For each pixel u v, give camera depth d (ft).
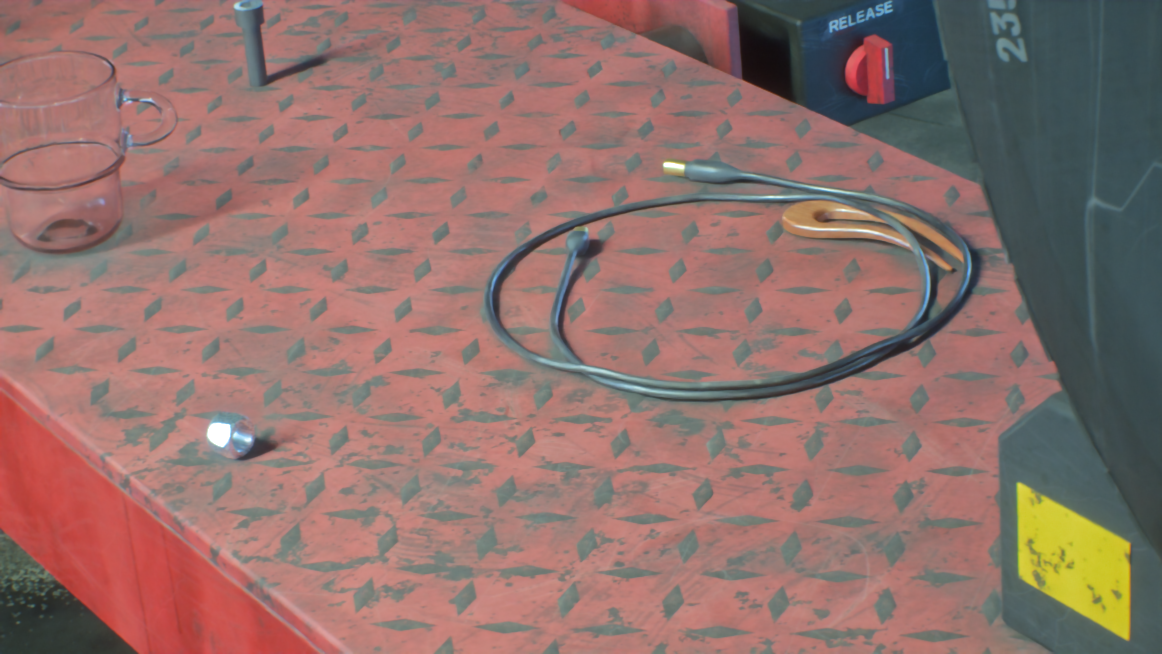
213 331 5.122
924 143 19.697
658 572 4.320
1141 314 3.434
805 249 5.201
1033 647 4.065
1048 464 3.908
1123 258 3.431
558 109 5.846
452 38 6.226
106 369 5.031
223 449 4.698
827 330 4.937
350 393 4.882
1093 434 3.614
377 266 5.293
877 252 5.176
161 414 4.872
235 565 4.445
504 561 4.383
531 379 4.873
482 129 5.791
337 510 4.553
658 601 4.252
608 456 4.630
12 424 5.087
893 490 4.467
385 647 4.205
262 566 4.425
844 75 6.388
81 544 4.994
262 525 4.531
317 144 5.796
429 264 5.281
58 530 5.070
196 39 6.353
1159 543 3.571
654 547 4.382
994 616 4.140
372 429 4.769
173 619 4.742
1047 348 3.725
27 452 5.070
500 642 4.192
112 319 5.197
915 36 6.469
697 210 5.386
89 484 4.860
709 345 4.925
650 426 4.702
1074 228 3.480
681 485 4.533
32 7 6.621
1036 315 3.631
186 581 4.635
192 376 4.982
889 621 4.155
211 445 4.711
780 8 6.339
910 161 5.497
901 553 4.308
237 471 4.685
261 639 4.454
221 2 6.535
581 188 5.511
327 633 4.252
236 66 6.194
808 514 4.427
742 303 5.048
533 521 4.476
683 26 6.333
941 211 5.299
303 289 5.233
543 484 4.571
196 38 6.358
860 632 4.137
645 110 5.806
